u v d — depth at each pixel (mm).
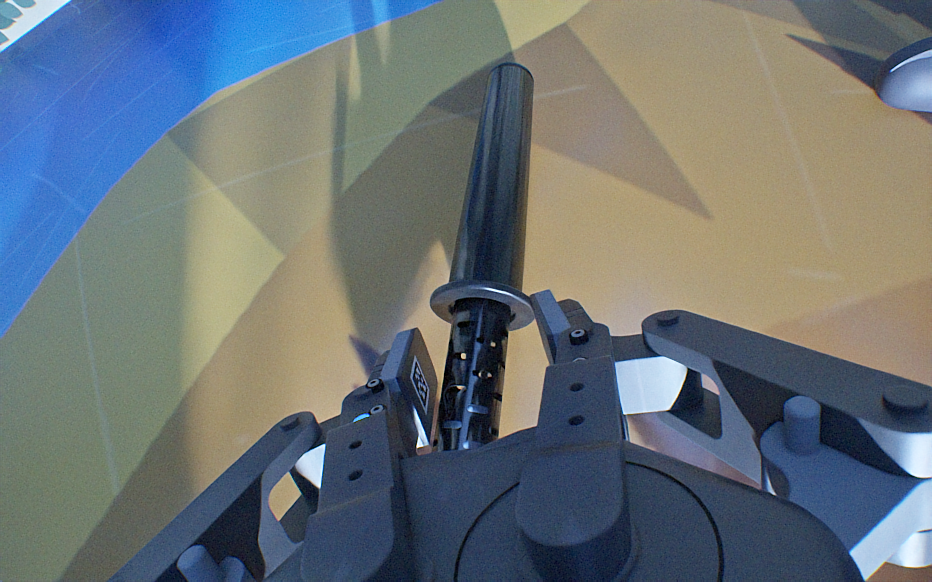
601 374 73
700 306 149
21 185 313
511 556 51
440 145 208
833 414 54
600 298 159
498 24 242
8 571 164
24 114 380
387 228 194
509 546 52
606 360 76
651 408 95
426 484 68
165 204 244
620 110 194
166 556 64
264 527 80
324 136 232
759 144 171
